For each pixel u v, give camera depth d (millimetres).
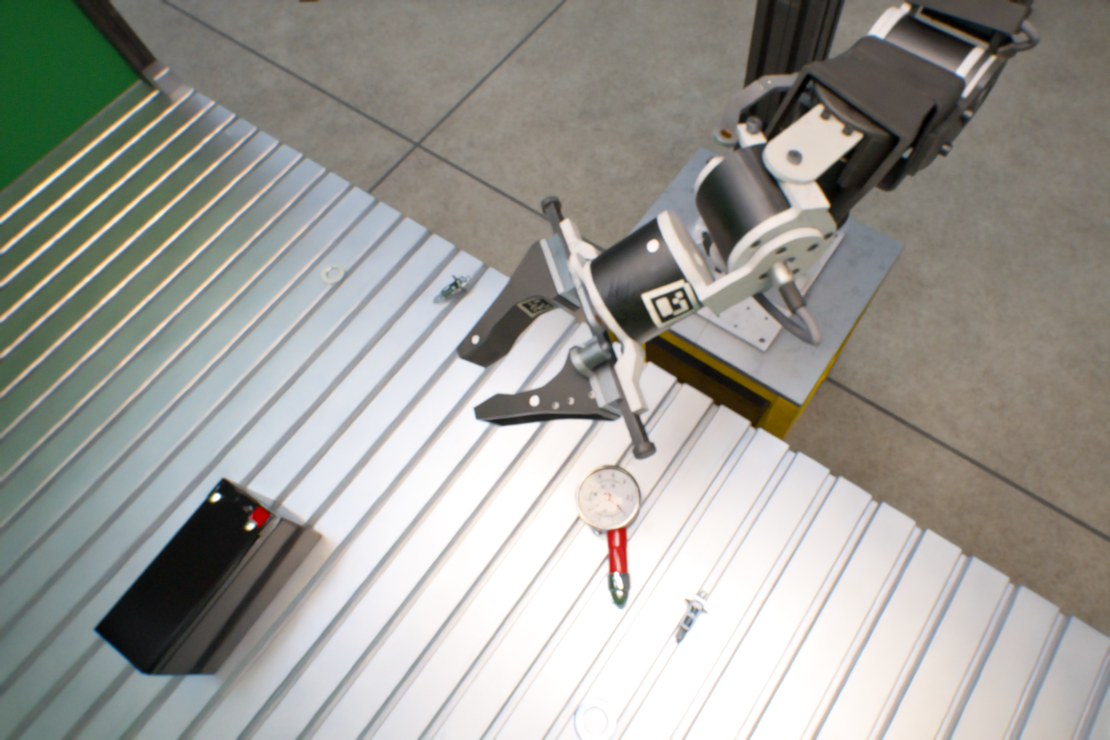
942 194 1595
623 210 1646
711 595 600
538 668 598
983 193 1588
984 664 562
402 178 1741
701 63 1827
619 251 353
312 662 603
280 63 1952
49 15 811
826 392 1415
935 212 1576
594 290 354
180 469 689
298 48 1972
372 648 615
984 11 411
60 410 728
